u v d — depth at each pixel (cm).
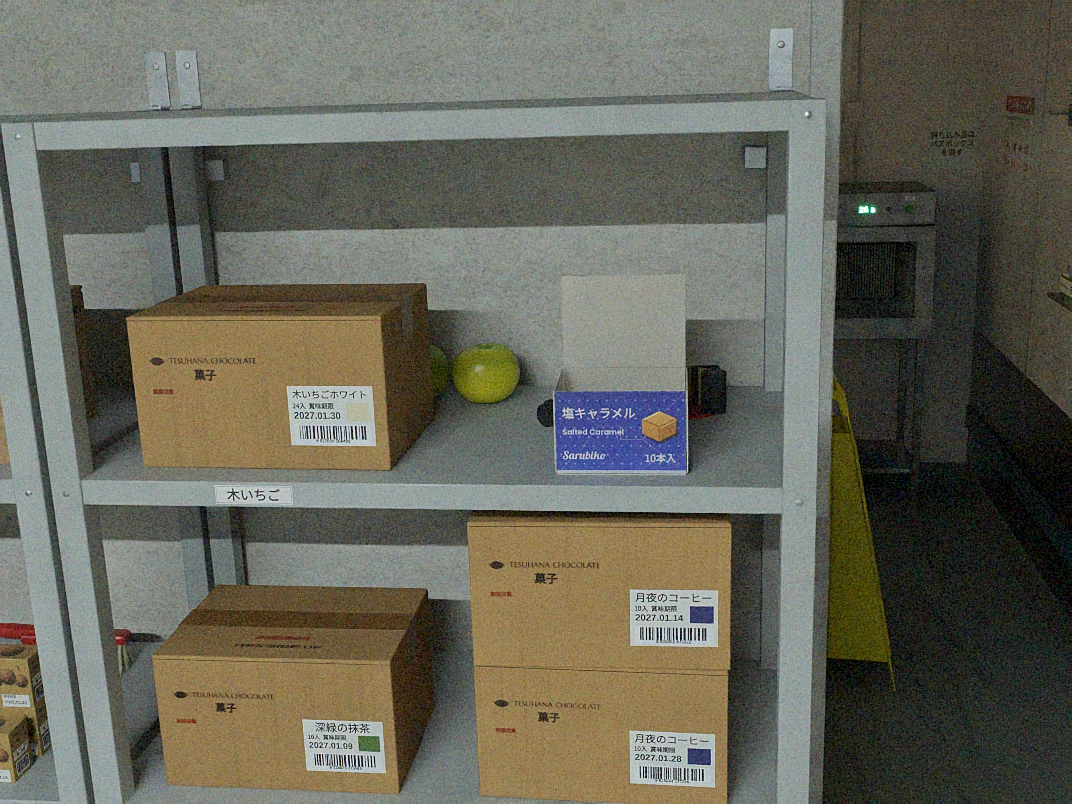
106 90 176.9
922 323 487.1
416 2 168.3
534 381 179.8
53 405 138.8
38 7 175.0
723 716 143.6
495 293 177.2
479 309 178.1
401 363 145.1
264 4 170.9
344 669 148.4
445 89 170.8
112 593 197.7
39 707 163.0
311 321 137.5
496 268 176.3
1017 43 461.5
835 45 162.1
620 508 133.8
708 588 140.1
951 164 519.0
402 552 189.5
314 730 151.0
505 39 168.0
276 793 153.2
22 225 133.8
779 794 139.7
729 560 139.0
